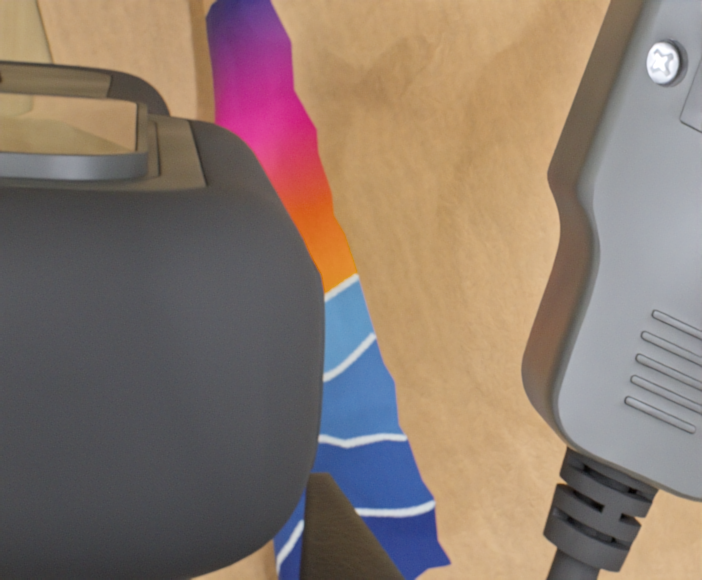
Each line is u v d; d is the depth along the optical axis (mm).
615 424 222
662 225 221
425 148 338
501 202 342
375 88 332
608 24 231
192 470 101
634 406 222
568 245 230
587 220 219
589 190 218
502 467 326
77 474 98
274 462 106
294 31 328
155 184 108
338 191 335
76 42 341
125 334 99
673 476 224
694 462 225
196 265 101
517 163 342
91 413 98
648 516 322
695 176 222
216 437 102
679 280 222
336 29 328
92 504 99
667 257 222
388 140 336
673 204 221
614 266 220
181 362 100
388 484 323
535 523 321
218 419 102
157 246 100
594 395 221
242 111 329
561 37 337
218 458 102
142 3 344
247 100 329
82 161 107
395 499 321
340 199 335
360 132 334
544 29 337
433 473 325
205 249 102
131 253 100
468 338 338
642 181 220
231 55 330
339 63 329
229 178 115
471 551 318
